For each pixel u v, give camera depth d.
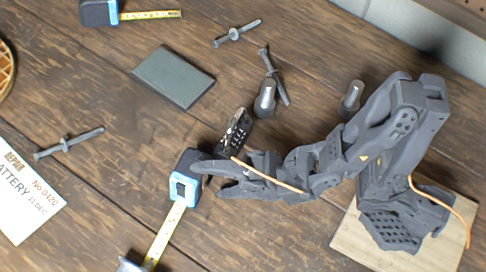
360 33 0.926
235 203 0.728
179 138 0.777
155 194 0.725
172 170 0.747
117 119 0.785
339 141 0.595
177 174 0.676
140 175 0.738
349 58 0.891
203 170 0.646
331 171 0.602
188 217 0.711
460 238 0.710
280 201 0.735
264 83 0.758
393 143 0.540
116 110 0.794
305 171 0.629
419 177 0.758
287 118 0.812
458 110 0.852
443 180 0.775
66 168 0.734
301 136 0.796
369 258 0.684
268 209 0.727
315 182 0.618
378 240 0.686
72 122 0.776
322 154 0.633
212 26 0.903
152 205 0.715
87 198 0.711
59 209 0.697
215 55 0.868
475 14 0.790
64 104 0.792
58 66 0.830
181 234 0.697
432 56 0.917
